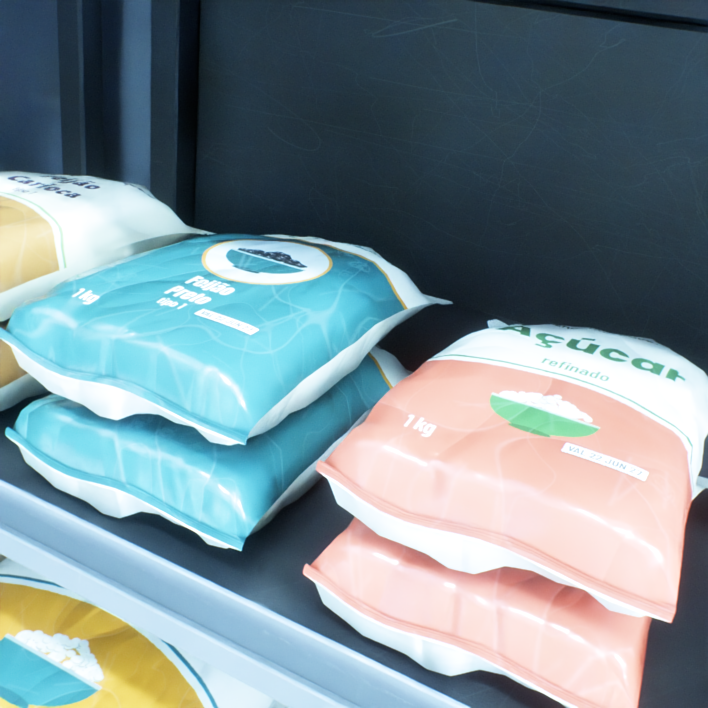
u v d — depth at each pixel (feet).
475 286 2.301
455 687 1.127
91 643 1.918
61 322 1.274
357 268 1.527
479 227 2.242
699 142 1.928
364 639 1.188
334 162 2.385
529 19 2.018
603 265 2.119
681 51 1.888
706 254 1.997
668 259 2.041
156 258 1.462
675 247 2.025
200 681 1.862
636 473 1.018
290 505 1.447
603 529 0.944
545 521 0.973
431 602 1.093
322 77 2.319
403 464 1.050
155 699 1.802
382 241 2.392
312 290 1.403
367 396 1.580
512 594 1.061
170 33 2.404
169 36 2.408
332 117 2.343
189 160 2.595
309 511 1.437
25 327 1.301
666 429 1.130
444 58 2.144
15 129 3.108
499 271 2.255
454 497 1.025
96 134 2.727
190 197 2.650
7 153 3.166
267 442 1.313
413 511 1.059
